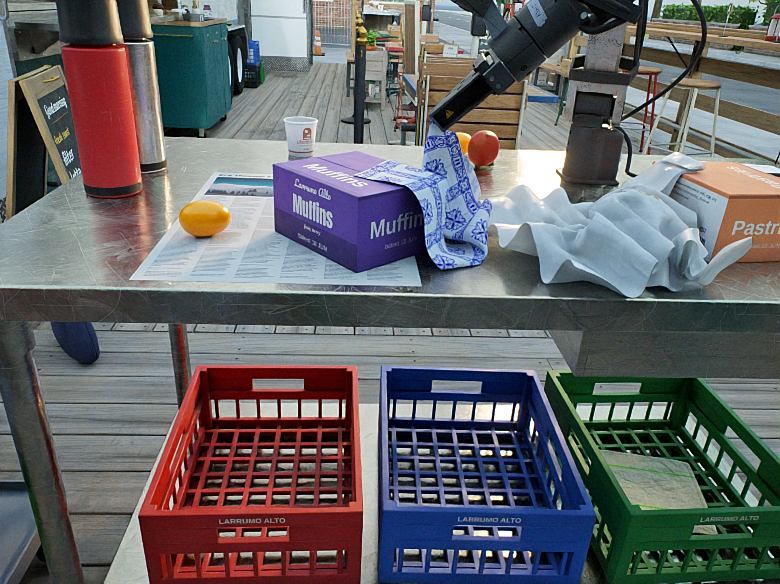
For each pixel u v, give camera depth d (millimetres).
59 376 1937
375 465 1291
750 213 716
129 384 1917
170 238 724
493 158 1071
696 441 1363
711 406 1295
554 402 1301
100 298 603
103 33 766
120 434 1706
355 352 2157
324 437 1365
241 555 1069
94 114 796
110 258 663
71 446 1650
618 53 939
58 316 609
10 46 2546
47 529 769
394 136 5581
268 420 1358
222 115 5419
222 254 688
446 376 1333
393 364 2099
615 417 1486
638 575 1033
